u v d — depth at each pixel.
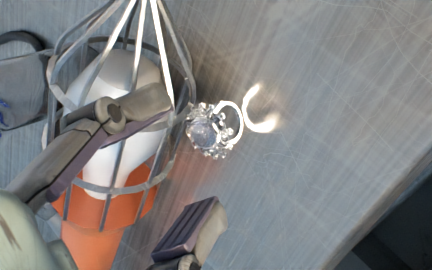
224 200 0.269
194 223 0.171
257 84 0.224
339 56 0.190
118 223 0.276
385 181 0.194
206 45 0.240
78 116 0.146
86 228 0.269
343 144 0.202
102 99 0.145
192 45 0.247
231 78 0.235
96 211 0.278
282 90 0.215
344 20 0.184
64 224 0.302
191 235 0.164
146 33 0.270
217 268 0.295
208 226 0.174
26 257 0.093
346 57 0.188
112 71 0.226
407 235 1.190
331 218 0.219
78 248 0.306
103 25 0.297
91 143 0.135
